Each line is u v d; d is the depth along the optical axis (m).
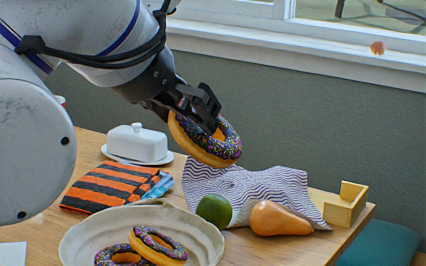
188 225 1.130
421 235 1.744
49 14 0.527
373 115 1.718
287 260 1.131
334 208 1.246
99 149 1.597
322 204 1.327
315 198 1.353
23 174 0.403
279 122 1.878
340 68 1.716
